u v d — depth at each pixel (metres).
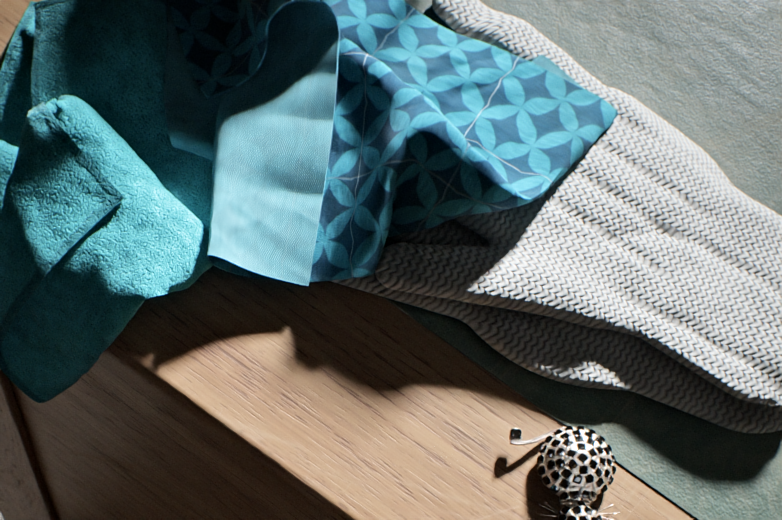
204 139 0.520
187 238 0.500
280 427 0.502
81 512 0.885
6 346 0.523
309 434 0.502
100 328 0.498
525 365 0.512
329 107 0.517
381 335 0.517
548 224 0.517
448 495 0.501
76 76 0.517
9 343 0.522
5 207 0.492
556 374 0.511
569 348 0.512
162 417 0.557
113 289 0.493
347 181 0.513
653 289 0.512
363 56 0.515
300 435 0.502
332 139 0.517
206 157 0.523
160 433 0.579
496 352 0.518
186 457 0.584
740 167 0.552
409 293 0.514
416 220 0.509
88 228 0.496
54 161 0.491
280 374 0.508
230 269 0.509
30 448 0.804
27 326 0.516
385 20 0.540
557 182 0.522
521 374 0.517
